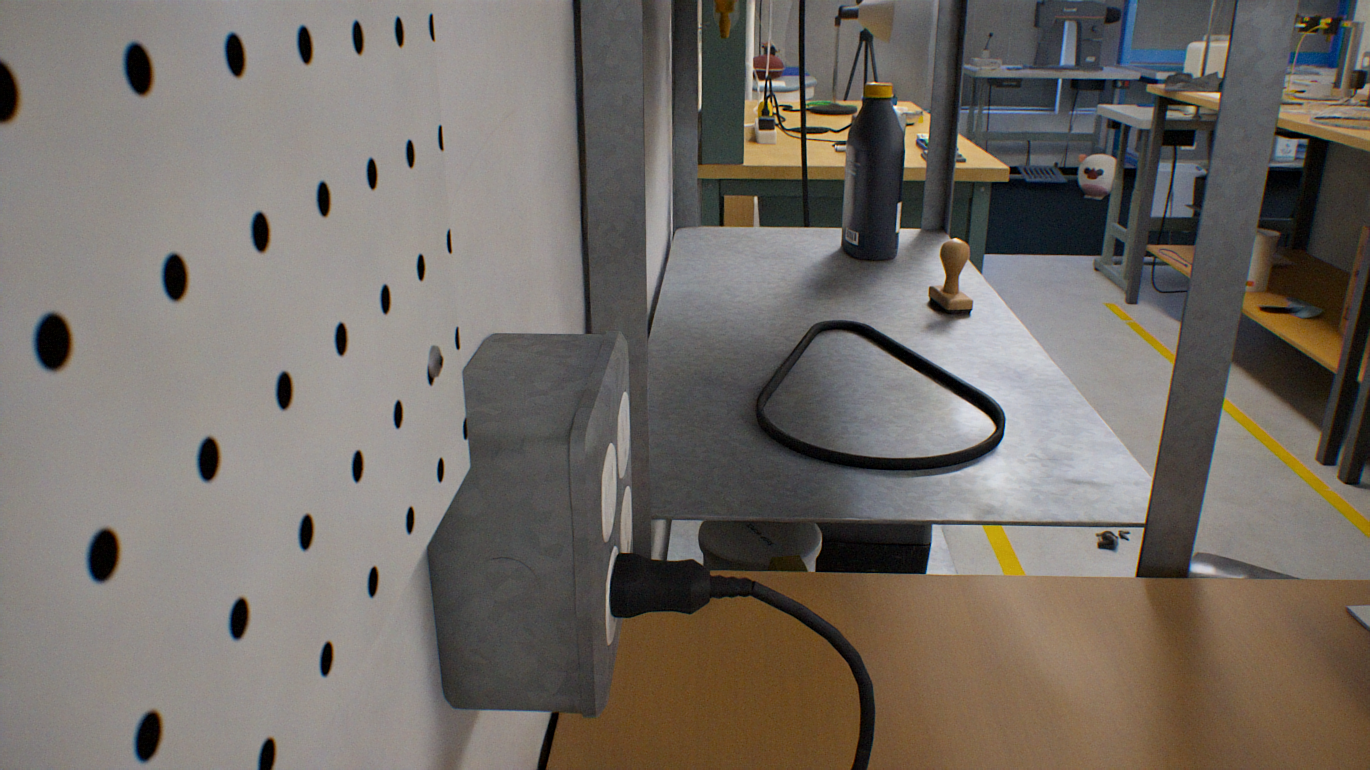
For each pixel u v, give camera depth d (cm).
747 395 89.8
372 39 19.9
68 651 10.8
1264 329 403.9
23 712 10.1
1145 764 49.8
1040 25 658.3
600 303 63.9
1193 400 64.7
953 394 90.0
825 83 705.2
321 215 17.6
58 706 10.7
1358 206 389.1
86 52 11.0
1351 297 313.6
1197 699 54.4
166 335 12.7
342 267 18.6
